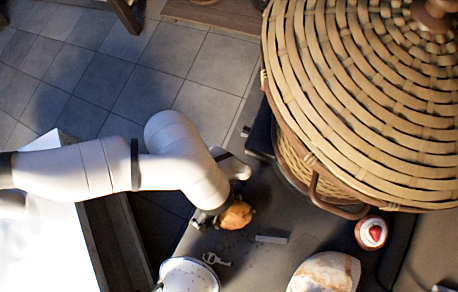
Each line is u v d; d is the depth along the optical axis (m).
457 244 0.283
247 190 0.623
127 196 1.262
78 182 0.301
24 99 1.761
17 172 0.291
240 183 0.546
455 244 0.288
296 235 0.542
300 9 0.271
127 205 1.110
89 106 1.542
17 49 2.007
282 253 0.538
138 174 0.315
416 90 0.184
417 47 0.186
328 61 0.235
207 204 0.439
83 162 0.307
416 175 0.177
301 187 0.475
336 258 0.440
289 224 0.558
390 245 0.450
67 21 1.909
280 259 0.534
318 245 0.515
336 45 0.233
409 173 0.181
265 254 0.551
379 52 0.205
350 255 0.479
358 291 0.439
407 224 0.450
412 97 0.184
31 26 2.056
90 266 0.677
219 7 1.403
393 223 0.460
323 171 0.238
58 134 0.886
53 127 1.578
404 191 0.183
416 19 0.188
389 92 0.196
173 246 1.101
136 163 0.311
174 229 1.129
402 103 0.189
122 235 1.047
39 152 0.315
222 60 1.360
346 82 0.221
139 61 1.539
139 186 0.329
